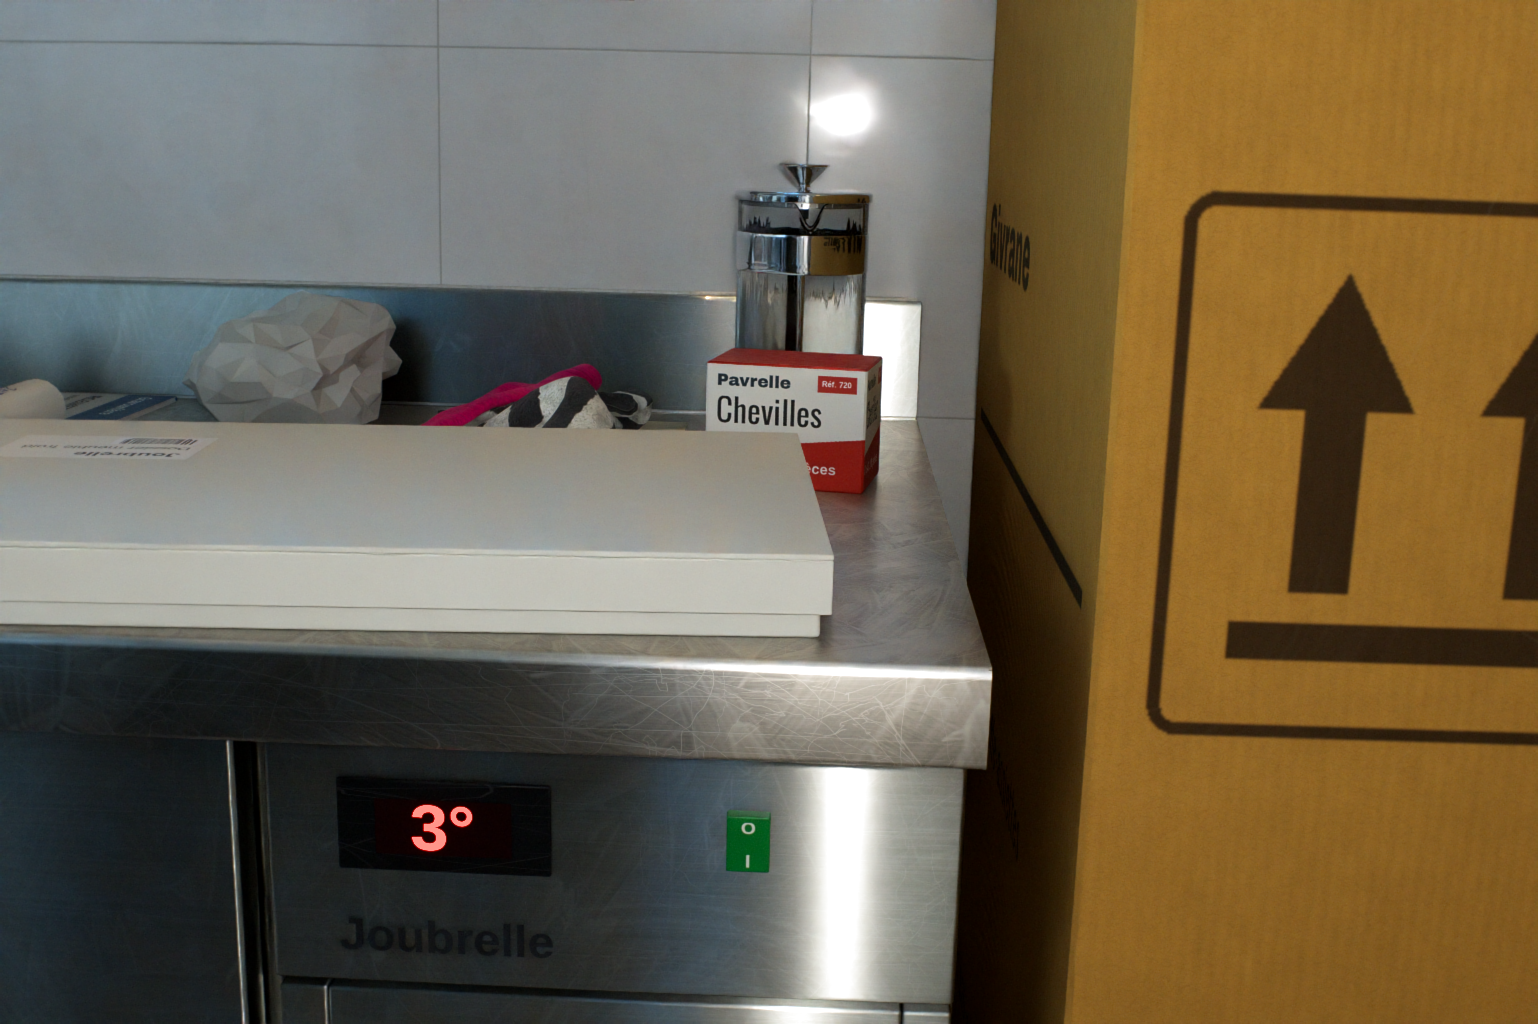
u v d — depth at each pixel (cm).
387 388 145.3
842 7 138.9
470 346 144.2
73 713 80.2
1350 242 72.8
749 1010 88.2
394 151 142.7
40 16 141.1
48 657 79.6
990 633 122.3
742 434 111.6
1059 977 83.9
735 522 86.8
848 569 95.2
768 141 141.5
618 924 87.1
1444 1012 80.8
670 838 86.0
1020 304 110.4
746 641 81.4
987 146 141.0
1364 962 80.3
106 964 86.7
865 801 85.2
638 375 144.3
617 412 128.1
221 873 85.3
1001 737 113.1
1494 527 75.4
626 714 79.3
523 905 87.1
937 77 139.9
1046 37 101.0
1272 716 77.7
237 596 80.2
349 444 104.7
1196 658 77.2
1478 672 76.9
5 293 144.5
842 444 114.2
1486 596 76.1
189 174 143.7
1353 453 74.8
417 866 86.5
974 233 142.6
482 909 87.2
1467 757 77.9
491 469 98.3
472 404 121.9
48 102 142.7
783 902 86.6
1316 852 79.1
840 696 78.7
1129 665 77.4
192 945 86.3
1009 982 103.9
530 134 142.0
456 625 81.4
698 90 140.8
